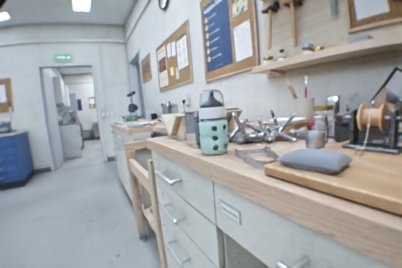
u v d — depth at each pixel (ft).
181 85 7.491
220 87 5.417
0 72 11.016
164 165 2.594
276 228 1.058
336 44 2.724
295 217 0.860
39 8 9.996
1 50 10.841
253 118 4.519
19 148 10.316
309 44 2.868
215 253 1.717
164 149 2.284
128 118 7.311
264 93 4.140
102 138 14.619
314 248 0.865
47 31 12.131
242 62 4.498
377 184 0.703
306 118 2.703
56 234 5.687
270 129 2.091
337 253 0.769
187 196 2.072
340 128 1.656
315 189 0.864
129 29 13.412
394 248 0.528
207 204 1.710
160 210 3.116
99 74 14.106
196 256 2.112
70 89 28.471
